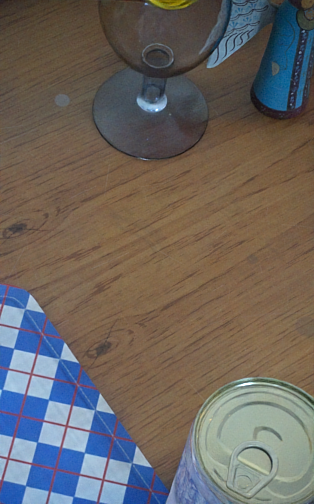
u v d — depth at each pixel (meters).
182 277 0.906
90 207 0.926
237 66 0.987
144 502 0.831
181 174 0.943
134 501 0.831
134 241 0.916
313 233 0.928
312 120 0.970
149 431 0.855
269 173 0.948
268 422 0.743
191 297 0.900
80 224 0.920
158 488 0.836
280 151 0.957
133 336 0.884
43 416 0.853
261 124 0.966
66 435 0.848
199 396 0.868
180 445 0.852
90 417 0.854
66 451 0.843
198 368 0.877
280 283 0.909
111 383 0.868
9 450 0.841
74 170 0.939
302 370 0.881
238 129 0.963
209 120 0.965
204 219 0.928
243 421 0.742
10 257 0.905
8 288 0.892
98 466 0.840
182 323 0.891
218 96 0.974
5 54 0.979
